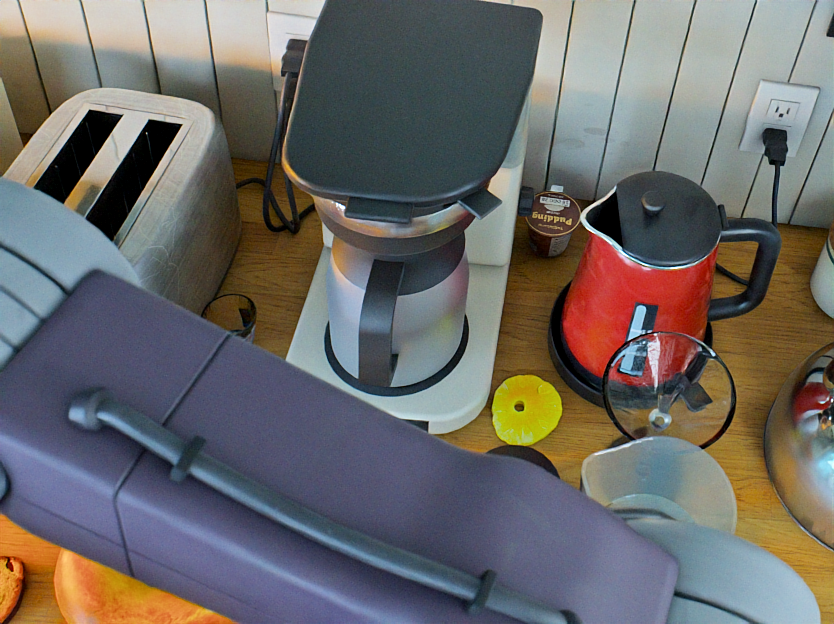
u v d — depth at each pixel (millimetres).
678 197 1032
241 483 320
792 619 391
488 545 344
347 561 328
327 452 346
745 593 384
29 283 331
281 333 1078
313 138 832
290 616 337
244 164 1232
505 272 1144
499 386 1082
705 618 374
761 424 1109
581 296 1053
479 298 1111
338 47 915
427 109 881
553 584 349
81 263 346
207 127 1022
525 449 1013
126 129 999
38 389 317
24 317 327
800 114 1193
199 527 315
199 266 1020
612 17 1102
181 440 321
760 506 1040
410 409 1002
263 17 1094
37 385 318
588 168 1255
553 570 351
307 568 321
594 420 1075
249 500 320
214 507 319
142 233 919
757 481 1060
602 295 1022
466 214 871
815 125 1213
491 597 328
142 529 321
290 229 1159
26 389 315
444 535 343
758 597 386
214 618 826
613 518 376
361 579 326
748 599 383
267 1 1086
